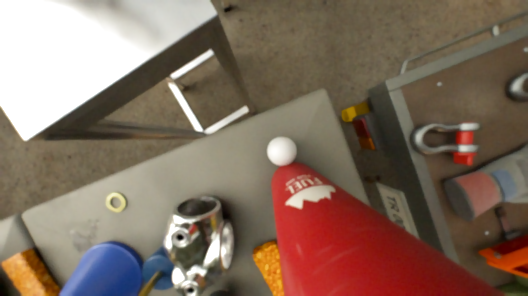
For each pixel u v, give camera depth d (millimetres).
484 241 338
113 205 222
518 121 316
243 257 221
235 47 919
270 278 206
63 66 211
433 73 314
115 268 204
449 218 336
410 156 331
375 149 394
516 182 293
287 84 925
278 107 206
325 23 892
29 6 206
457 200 314
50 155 1012
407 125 323
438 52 883
